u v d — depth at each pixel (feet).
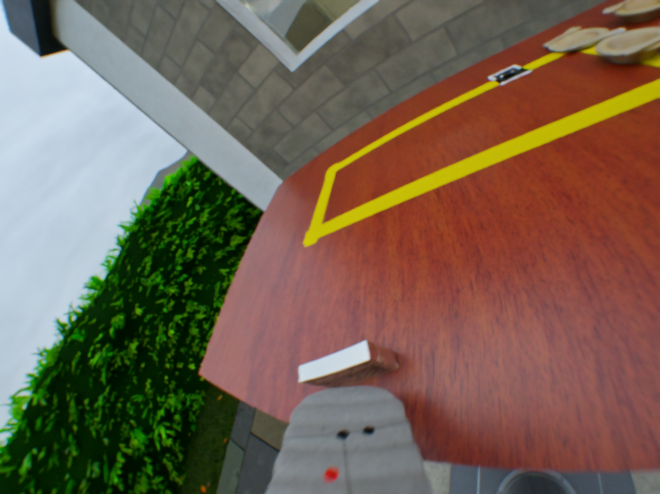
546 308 0.450
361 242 1.239
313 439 0.368
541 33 1.060
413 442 0.327
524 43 1.167
